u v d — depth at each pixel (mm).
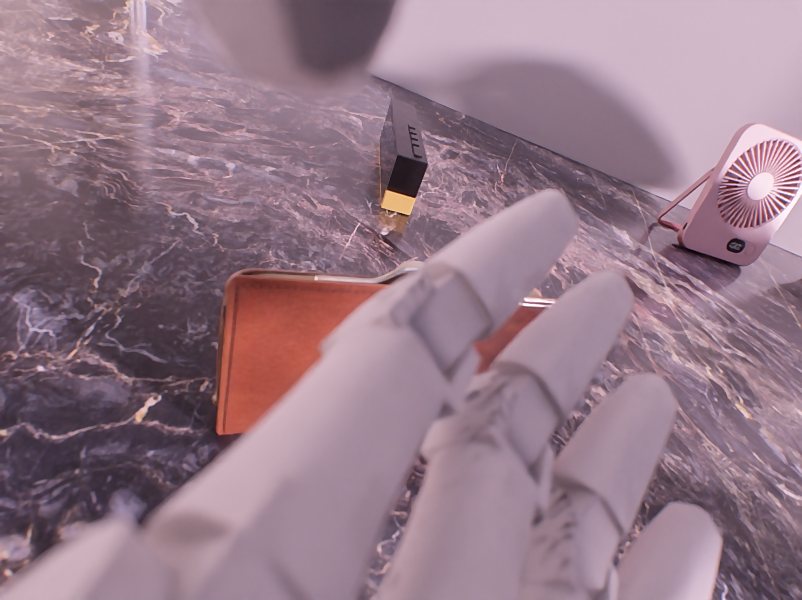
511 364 66
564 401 65
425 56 713
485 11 662
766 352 428
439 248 368
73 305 209
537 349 66
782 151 543
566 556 55
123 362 195
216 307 237
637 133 717
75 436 166
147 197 290
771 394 368
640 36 642
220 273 258
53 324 198
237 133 406
